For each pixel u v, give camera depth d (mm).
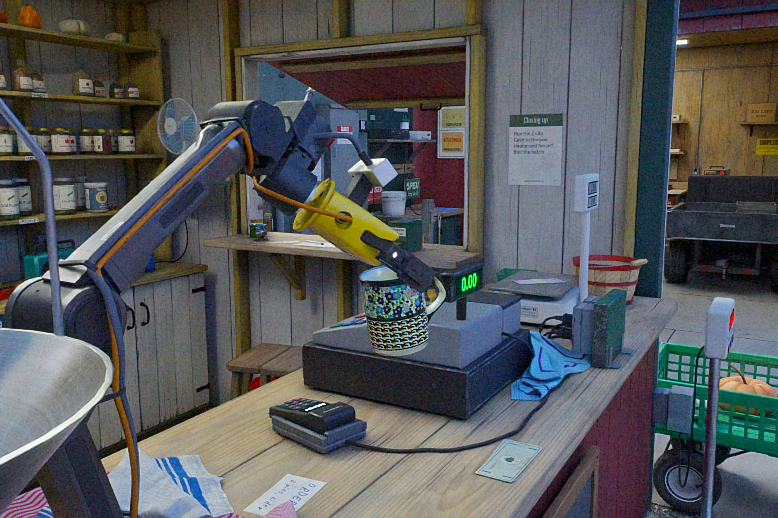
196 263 3804
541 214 2793
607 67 2594
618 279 2354
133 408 3311
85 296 572
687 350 3232
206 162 666
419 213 5897
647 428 2532
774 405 2576
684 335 5414
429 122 6556
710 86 9085
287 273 3219
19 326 592
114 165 3765
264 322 3613
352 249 811
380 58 3244
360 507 1076
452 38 2802
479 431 1357
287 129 790
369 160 833
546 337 1845
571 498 1482
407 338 856
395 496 1108
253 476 1178
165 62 3720
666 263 7324
